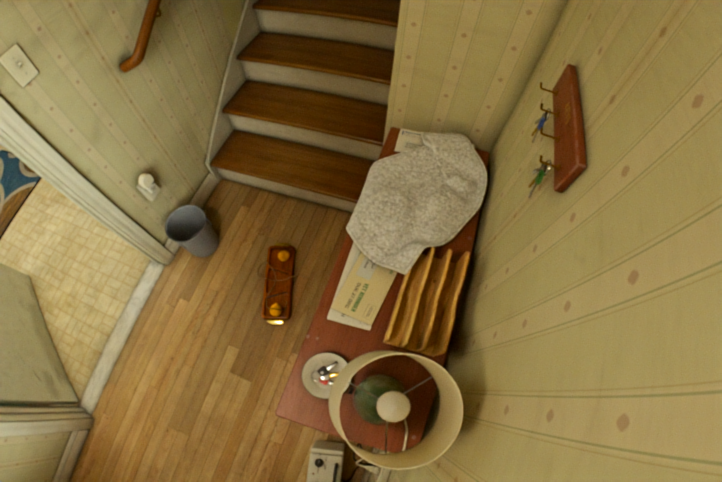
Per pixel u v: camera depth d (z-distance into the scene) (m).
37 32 0.677
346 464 1.303
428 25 0.773
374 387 0.618
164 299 1.625
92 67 0.906
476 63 0.829
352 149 1.740
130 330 1.546
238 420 1.379
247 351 1.521
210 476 1.259
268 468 1.288
